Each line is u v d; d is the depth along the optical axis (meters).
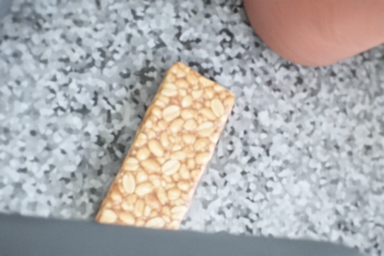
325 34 0.382
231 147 0.421
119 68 0.407
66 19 0.402
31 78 0.390
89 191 0.390
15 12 0.393
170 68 0.405
